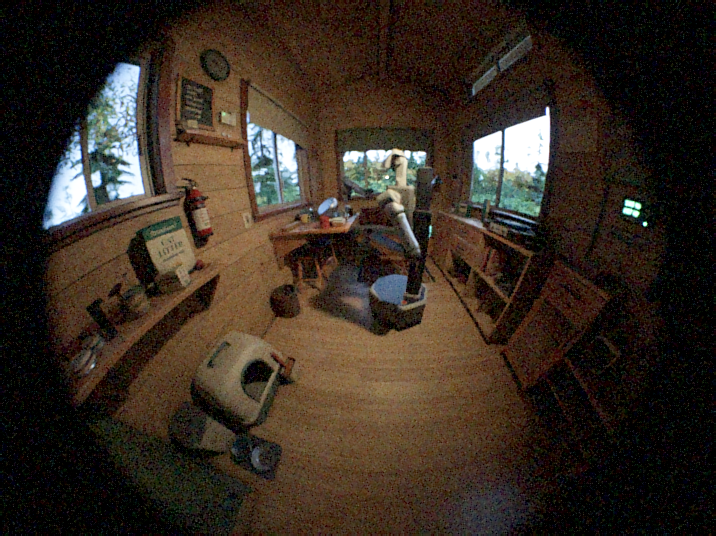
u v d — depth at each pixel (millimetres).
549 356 405
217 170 632
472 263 1204
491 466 264
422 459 407
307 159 1827
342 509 225
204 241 639
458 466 328
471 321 1176
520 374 568
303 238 1272
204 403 488
